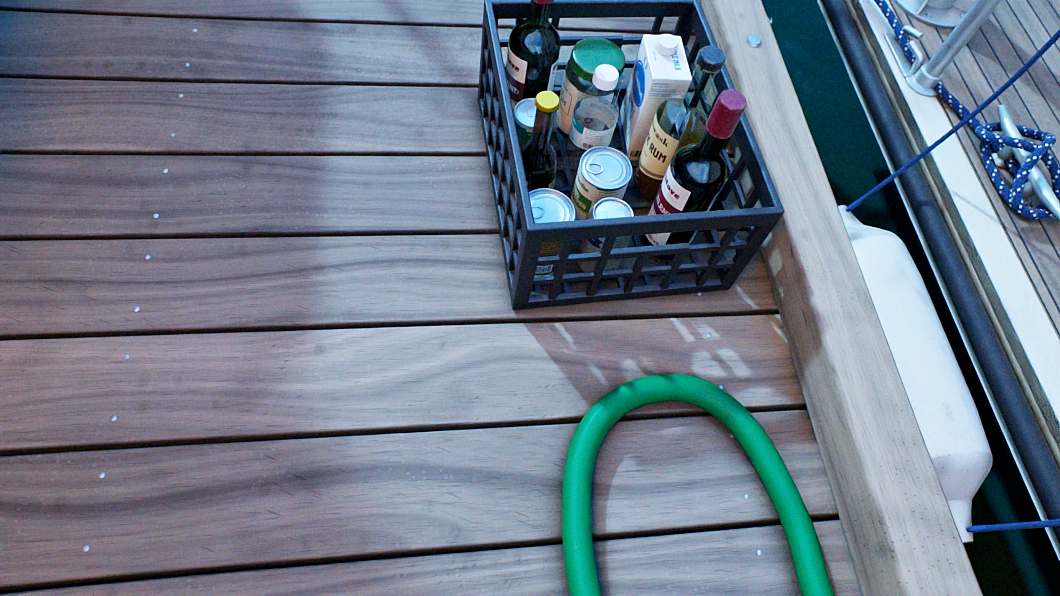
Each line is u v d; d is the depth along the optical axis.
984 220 1.191
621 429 0.920
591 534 0.821
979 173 1.246
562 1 1.024
